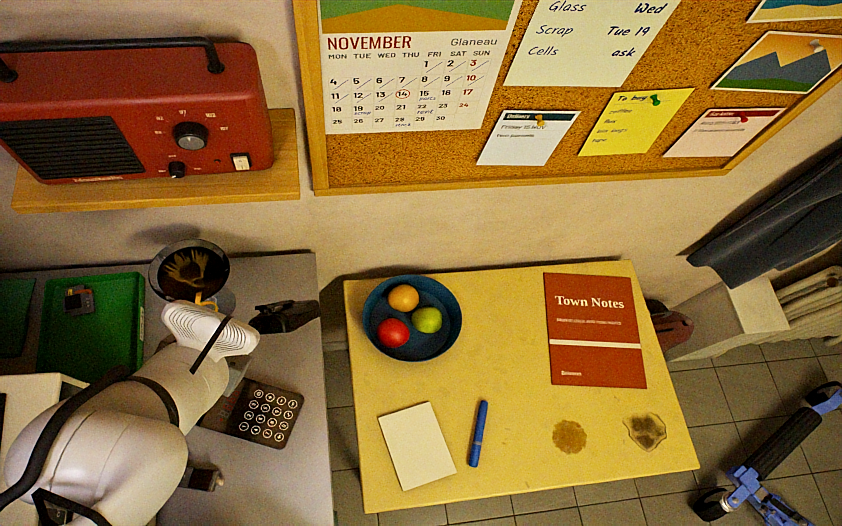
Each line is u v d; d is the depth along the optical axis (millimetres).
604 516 1738
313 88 621
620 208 1075
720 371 1989
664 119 772
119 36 543
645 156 871
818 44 649
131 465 351
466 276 1242
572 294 1245
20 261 981
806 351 2059
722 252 1241
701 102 750
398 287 1161
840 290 1480
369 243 1089
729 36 632
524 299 1232
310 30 542
